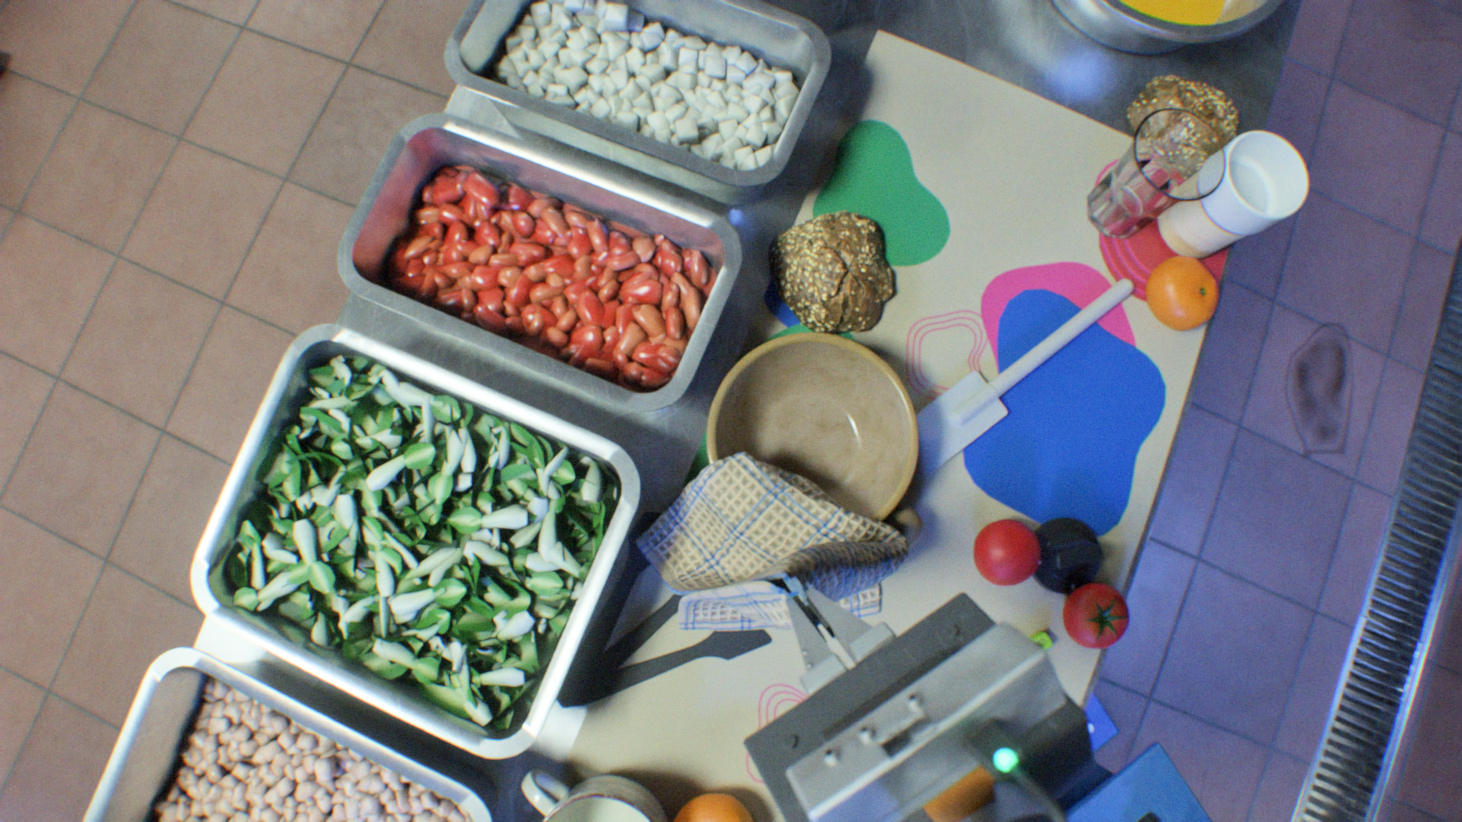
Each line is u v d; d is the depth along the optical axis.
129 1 1.638
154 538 1.490
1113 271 0.721
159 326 1.543
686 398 0.710
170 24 1.630
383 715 0.677
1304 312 1.542
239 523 0.615
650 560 0.676
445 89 1.603
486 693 0.615
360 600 0.610
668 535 0.675
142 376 1.530
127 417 1.520
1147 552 1.483
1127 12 0.656
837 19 0.731
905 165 0.733
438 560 0.614
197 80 1.612
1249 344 1.533
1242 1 0.706
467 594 0.612
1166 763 0.710
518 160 0.643
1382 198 1.574
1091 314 0.699
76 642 1.464
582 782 0.635
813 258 0.680
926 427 0.693
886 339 0.713
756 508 0.611
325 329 0.616
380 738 0.630
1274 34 0.757
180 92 1.609
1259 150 0.630
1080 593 0.651
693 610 0.662
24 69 1.619
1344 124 1.595
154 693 0.581
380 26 1.623
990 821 0.256
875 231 0.707
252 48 1.620
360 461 0.623
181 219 1.572
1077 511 0.694
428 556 0.623
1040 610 0.683
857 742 0.241
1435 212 1.570
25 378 1.531
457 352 0.716
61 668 1.457
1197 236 0.676
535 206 0.674
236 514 0.608
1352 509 1.491
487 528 0.617
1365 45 1.620
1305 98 1.603
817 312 0.686
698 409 0.709
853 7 0.758
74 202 1.579
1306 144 1.589
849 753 0.238
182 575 1.481
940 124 0.739
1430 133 1.593
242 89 1.608
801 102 0.639
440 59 1.612
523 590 0.608
